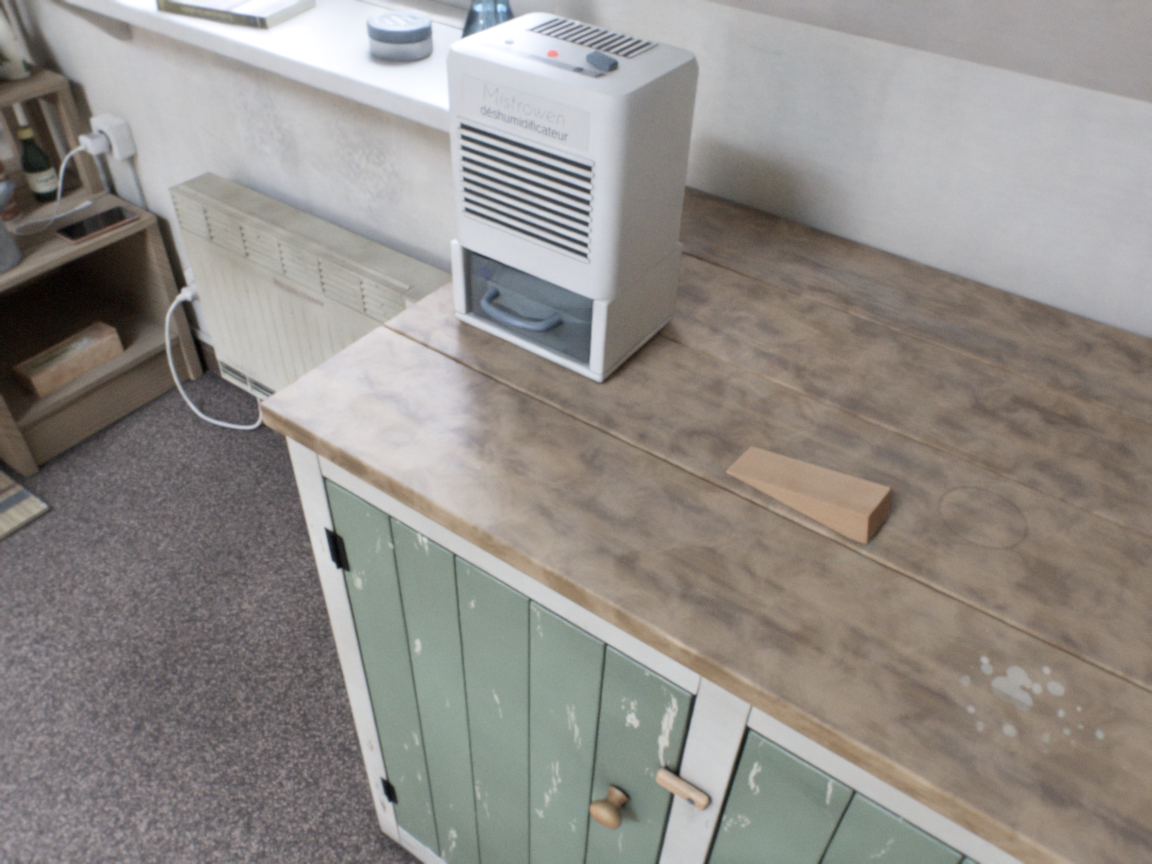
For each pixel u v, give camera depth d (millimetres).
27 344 1976
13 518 1758
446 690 912
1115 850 500
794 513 687
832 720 554
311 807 1353
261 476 1878
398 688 984
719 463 726
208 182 1595
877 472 725
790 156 1009
